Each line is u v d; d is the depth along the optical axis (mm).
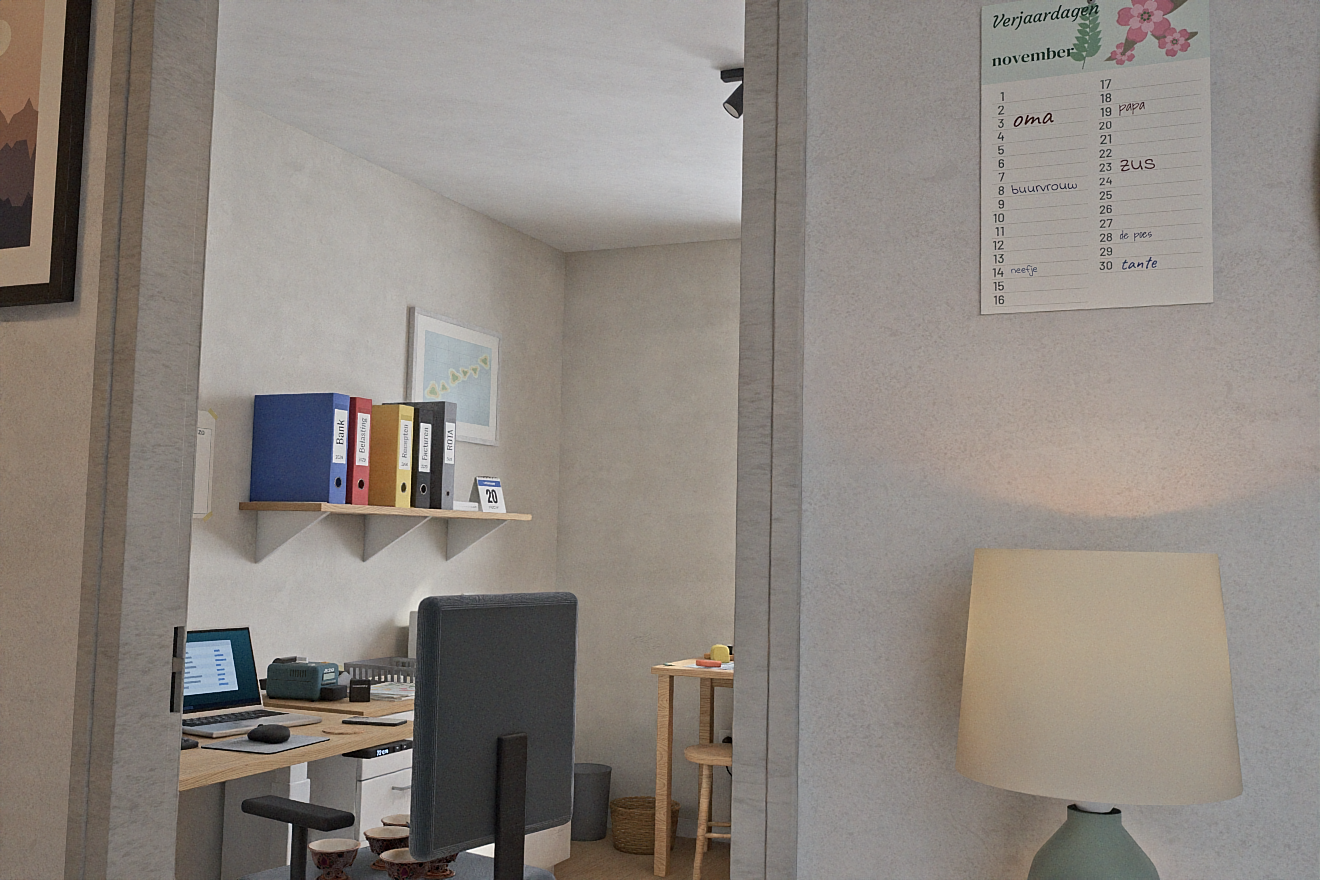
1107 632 891
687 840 5007
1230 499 1086
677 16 2997
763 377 1262
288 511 3658
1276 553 1069
